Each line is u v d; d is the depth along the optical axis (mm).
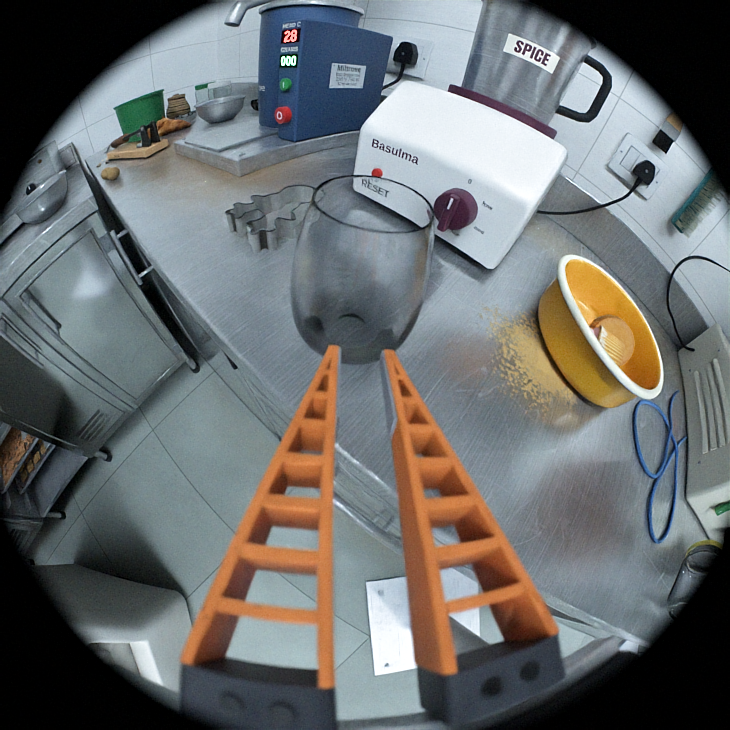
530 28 89
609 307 260
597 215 356
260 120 385
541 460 186
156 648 308
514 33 104
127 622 283
